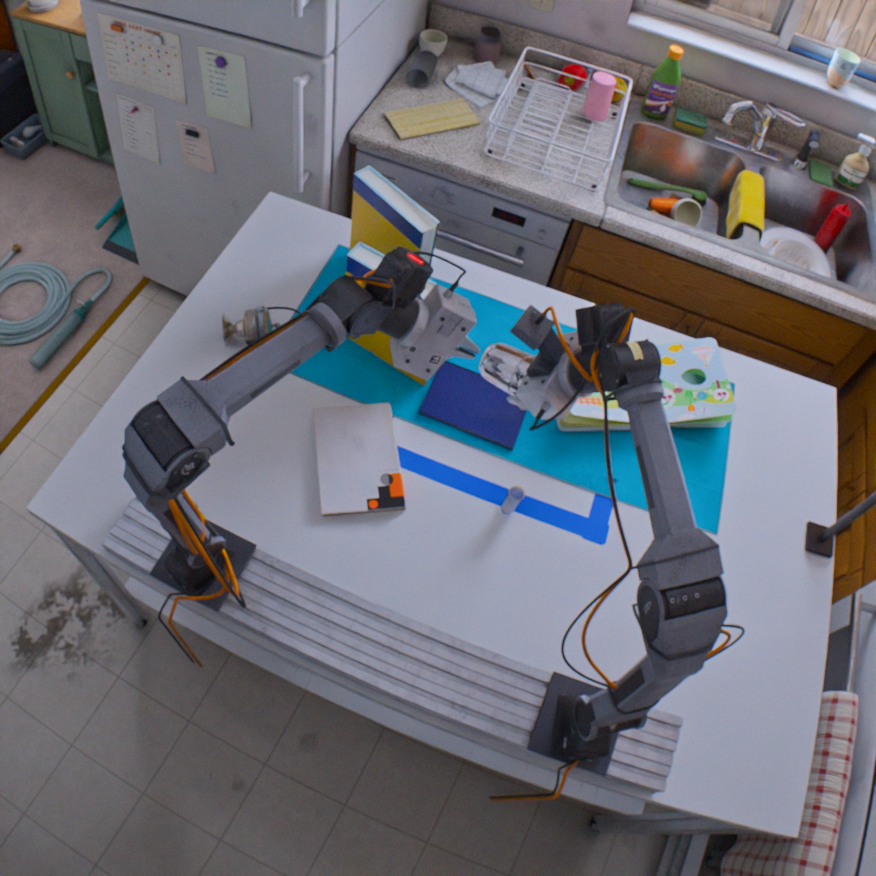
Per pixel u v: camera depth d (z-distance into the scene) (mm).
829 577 988
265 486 1183
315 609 990
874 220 1599
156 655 1688
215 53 1710
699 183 1913
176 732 1538
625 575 656
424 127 1848
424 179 1839
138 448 746
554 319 827
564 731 821
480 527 1121
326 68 1585
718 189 1886
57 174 3108
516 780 1431
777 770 770
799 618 945
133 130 2071
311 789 1438
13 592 1791
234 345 1401
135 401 1304
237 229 2133
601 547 1081
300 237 1616
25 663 1645
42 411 2240
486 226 1842
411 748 1510
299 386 1332
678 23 1887
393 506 1139
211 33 1677
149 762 1477
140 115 2010
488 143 1776
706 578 607
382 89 2016
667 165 1936
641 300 1740
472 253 1929
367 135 1836
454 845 1321
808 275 1465
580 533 1102
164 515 806
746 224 1594
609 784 798
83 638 1710
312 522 1134
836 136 1726
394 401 1306
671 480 667
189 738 1528
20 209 2943
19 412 2233
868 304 1398
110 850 1303
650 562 624
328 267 1550
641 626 629
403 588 1048
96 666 1655
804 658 893
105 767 1459
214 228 2189
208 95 1816
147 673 1650
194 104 1868
